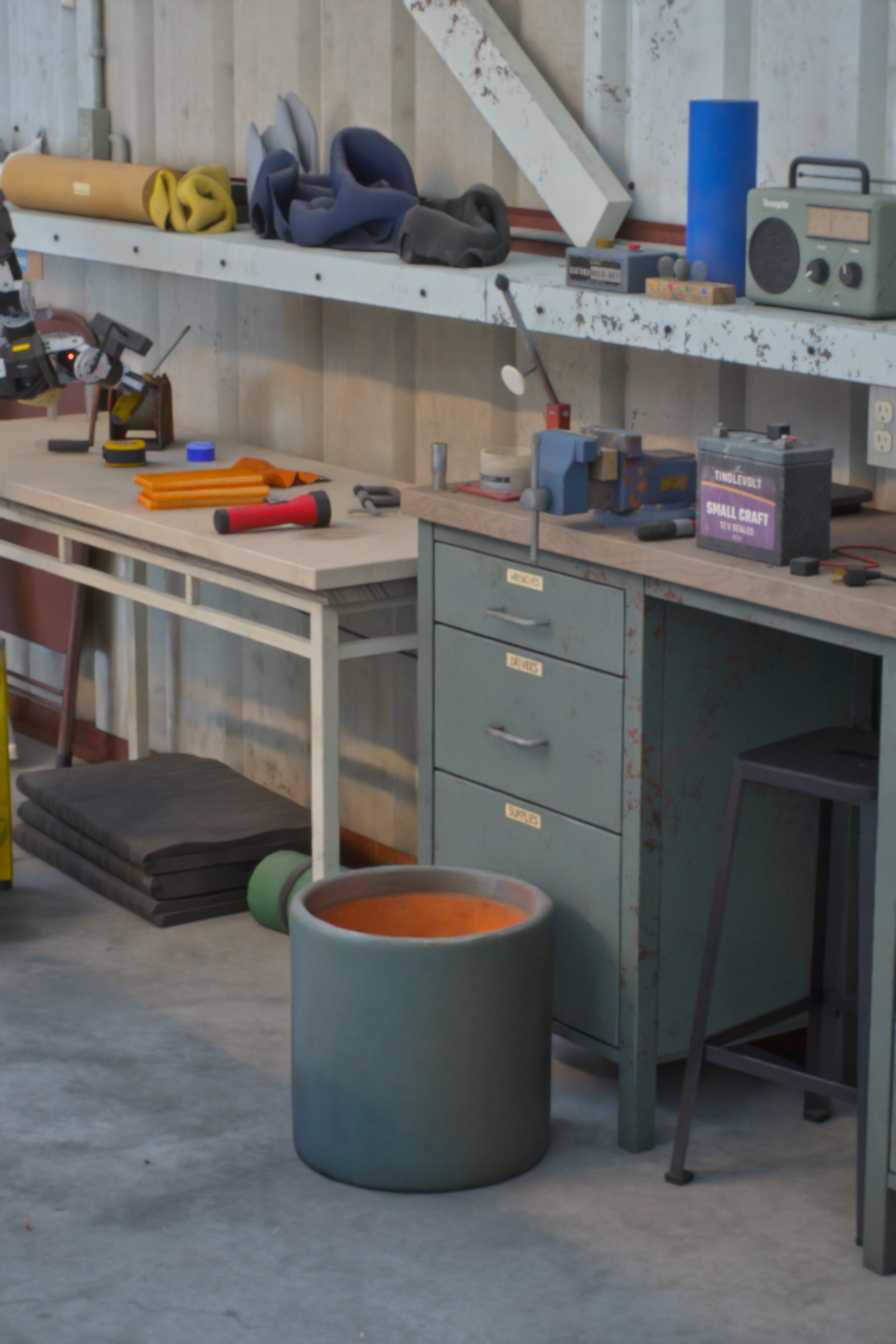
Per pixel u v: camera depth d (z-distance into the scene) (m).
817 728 4.515
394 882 4.568
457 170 5.352
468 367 5.409
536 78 5.053
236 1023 5.006
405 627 5.700
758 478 4.087
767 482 4.073
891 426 4.068
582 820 4.477
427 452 5.536
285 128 5.544
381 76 5.505
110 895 5.636
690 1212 4.251
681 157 4.846
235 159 5.938
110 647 6.613
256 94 5.857
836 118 4.546
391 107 5.491
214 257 5.407
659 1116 4.605
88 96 6.365
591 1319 3.914
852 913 4.624
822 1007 4.541
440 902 4.580
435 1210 4.256
